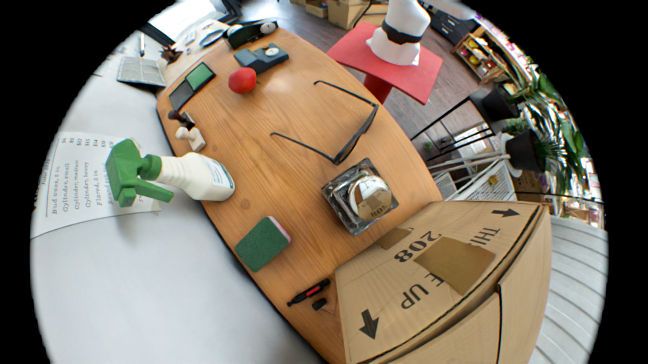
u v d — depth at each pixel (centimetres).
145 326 11.9
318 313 37.1
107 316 7.7
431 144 99.2
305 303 36.6
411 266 17.5
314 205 31.6
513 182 58.1
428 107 92.0
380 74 30.6
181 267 21.6
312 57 22.5
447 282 11.7
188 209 29.1
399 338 10.9
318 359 40.9
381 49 24.9
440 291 11.6
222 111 26.6
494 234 11.0
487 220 13.2
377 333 12.9
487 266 9.4
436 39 55.7
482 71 49.6
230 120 27.3
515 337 9.0
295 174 30.2
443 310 10.0
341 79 24.3
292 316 37.6
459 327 8.2
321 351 39.9
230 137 28.4
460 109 87.2
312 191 30.9
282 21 64.0
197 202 33.1
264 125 27.8
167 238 21.2
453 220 19.0
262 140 28.6
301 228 32.7
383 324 13.3
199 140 26.5
